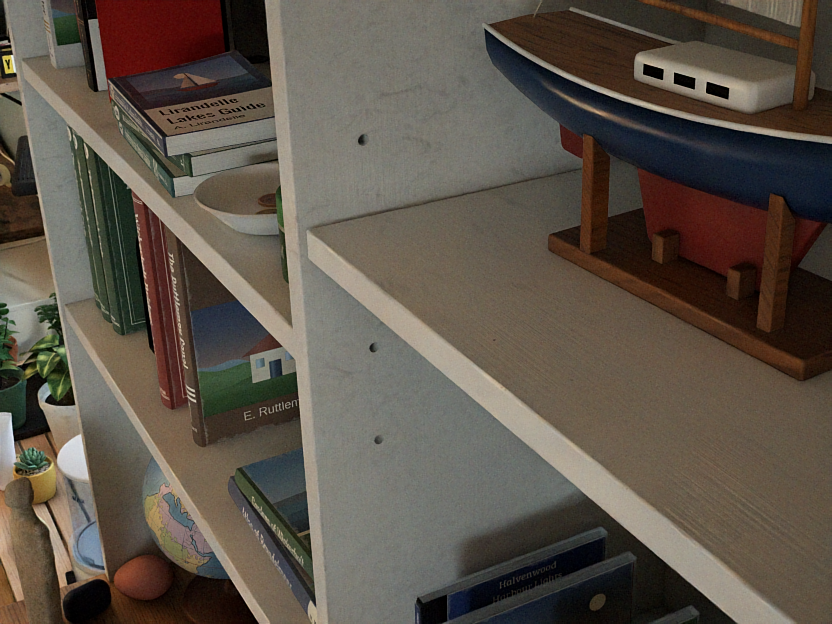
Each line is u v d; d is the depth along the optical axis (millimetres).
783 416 474
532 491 829
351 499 755
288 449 1161
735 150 496
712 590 401
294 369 1184
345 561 772
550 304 570
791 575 388
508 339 540
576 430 470
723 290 555
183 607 1581
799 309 535
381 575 791
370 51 645
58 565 1981
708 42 749
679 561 415
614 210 675
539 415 481
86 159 1314
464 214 677
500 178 717
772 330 516
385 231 658
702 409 481
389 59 652
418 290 589
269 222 831
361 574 783
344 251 635
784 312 516
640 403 487
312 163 654
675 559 416
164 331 1196
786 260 504
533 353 527
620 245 606
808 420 471
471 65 678
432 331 550
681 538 410
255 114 948
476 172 707
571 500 850
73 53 1292
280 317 739
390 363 730
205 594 1588
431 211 682
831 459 446
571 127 588
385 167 677
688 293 554
